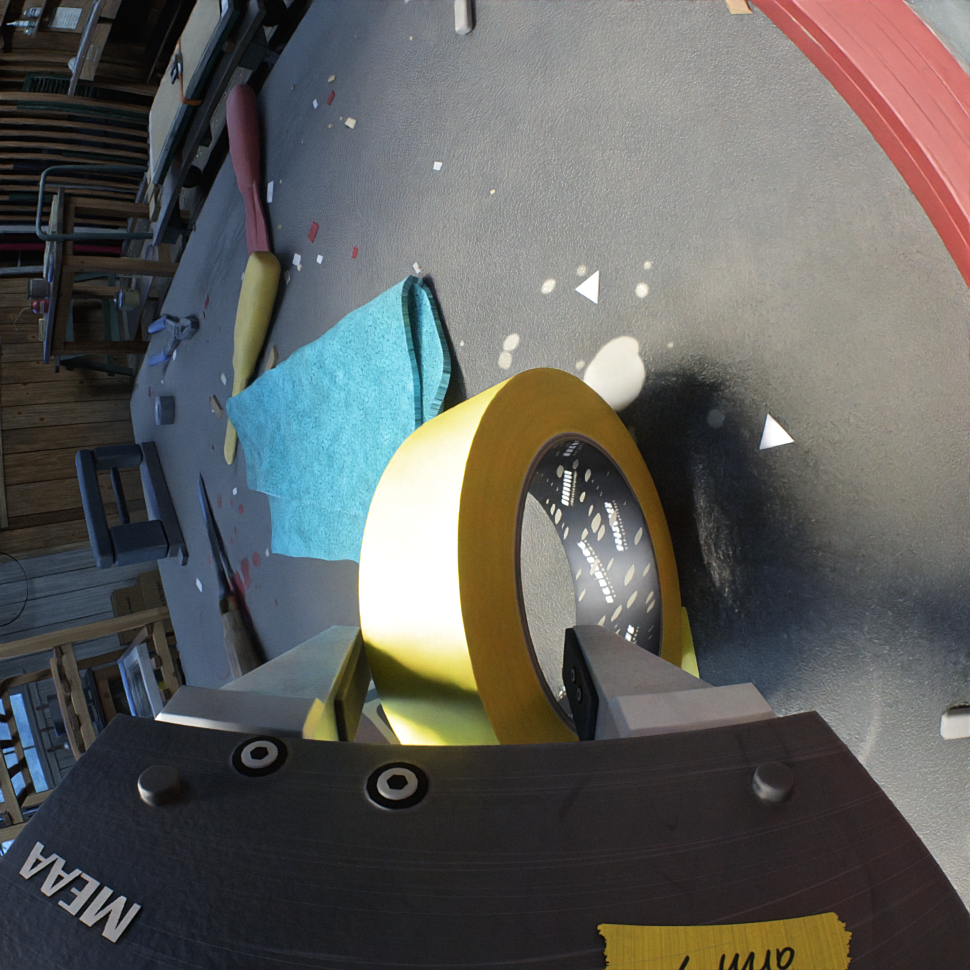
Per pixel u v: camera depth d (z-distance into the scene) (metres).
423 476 0.119
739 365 0.160
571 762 0.066
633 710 0.083
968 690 0.109
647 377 0.184
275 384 0.339
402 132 0.256
